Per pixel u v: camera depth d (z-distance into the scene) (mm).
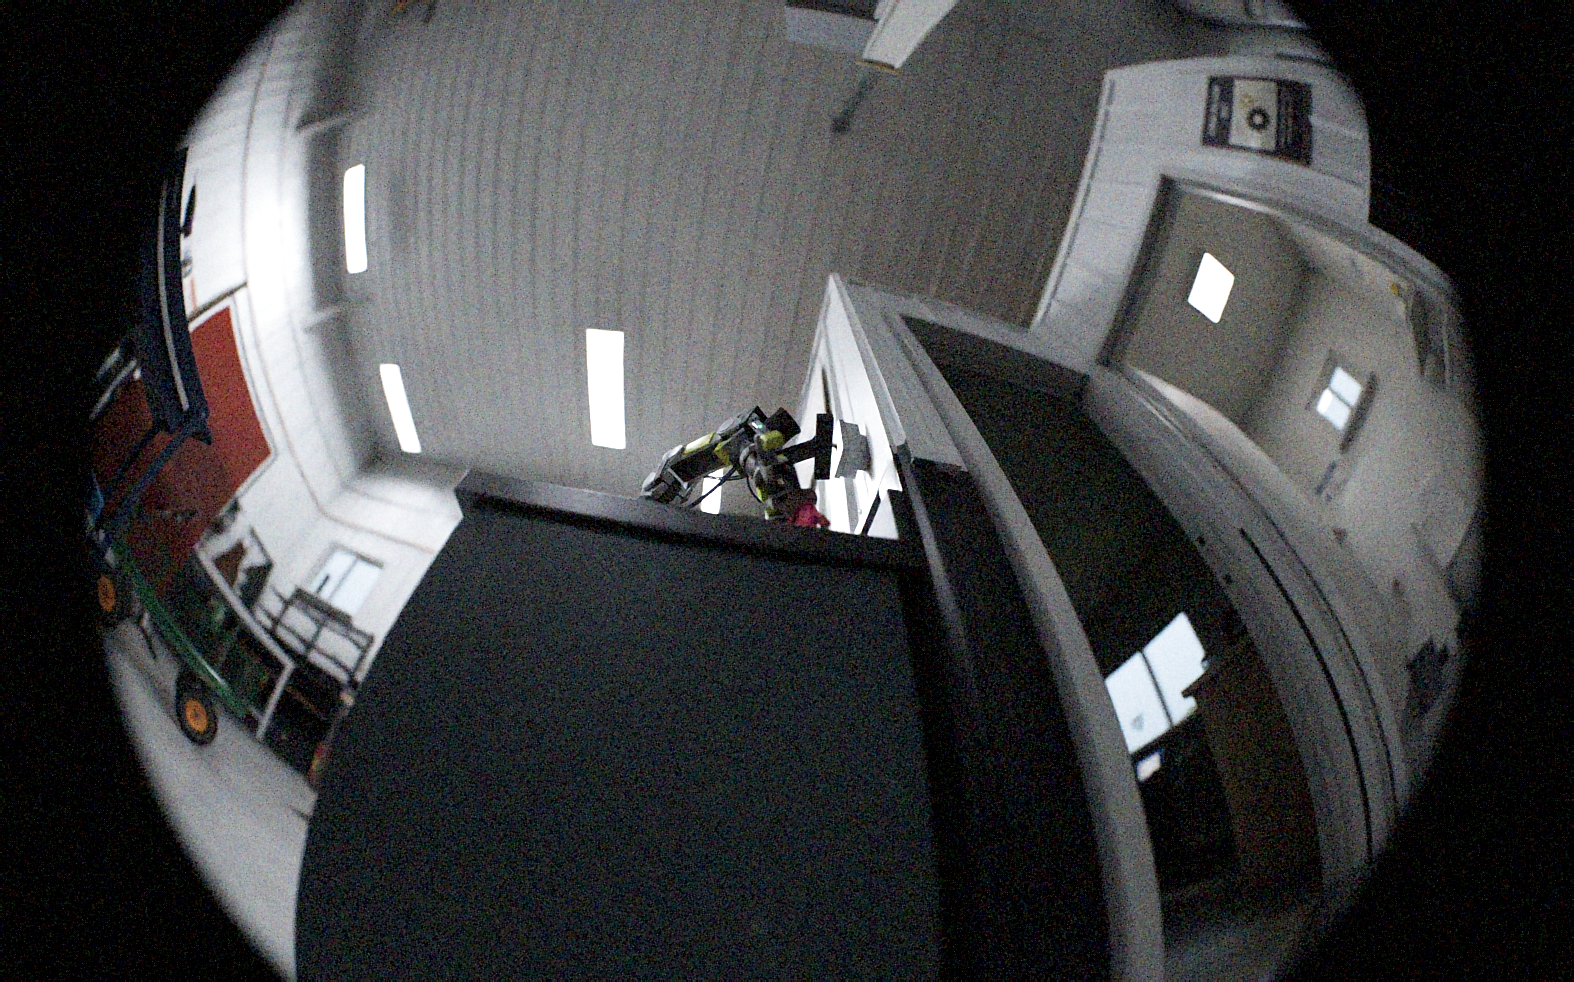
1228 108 435
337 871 100
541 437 4450
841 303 1399
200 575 1128
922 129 2486
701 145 2659
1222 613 1918
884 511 591
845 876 232
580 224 3034
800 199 2959
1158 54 1347
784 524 504
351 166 2051
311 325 2698
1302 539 574
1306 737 339
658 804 257
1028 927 174
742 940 184
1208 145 617
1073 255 1593
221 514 1612
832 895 219
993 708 340
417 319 3437
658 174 2804
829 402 1466
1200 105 559
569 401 4168
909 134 2540
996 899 197
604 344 3366
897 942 188
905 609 501
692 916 193
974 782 282
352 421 3876
